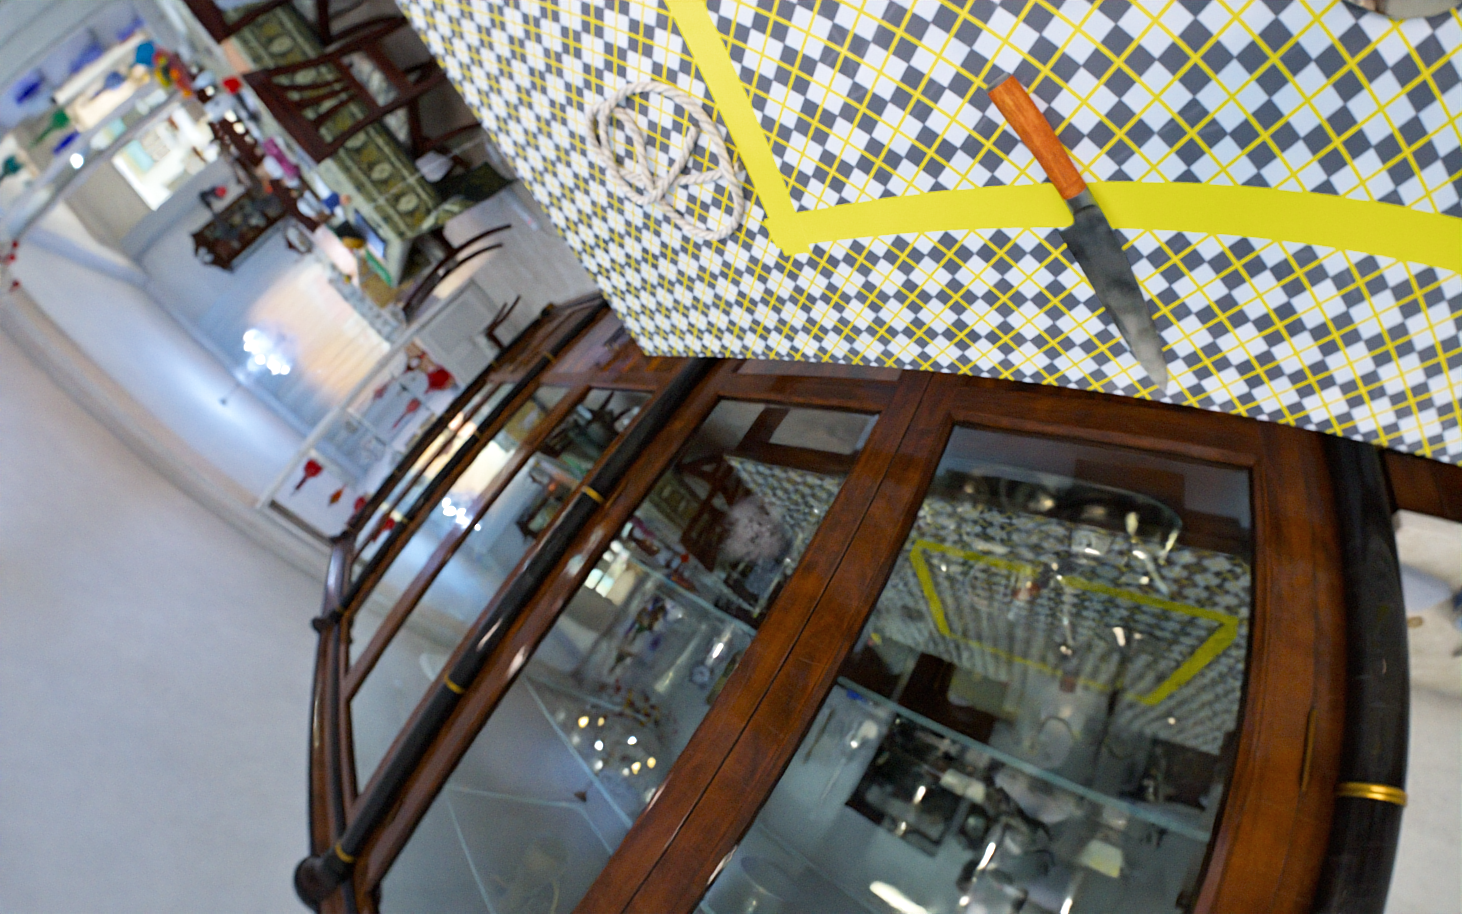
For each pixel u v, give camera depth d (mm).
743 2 255
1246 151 153
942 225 343
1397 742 114
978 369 452
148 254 3159
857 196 366
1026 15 177
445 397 6225
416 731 647
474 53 400
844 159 341
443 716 677
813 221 417
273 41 772
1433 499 207
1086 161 230
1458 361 103
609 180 511
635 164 466
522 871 648
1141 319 285
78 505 896
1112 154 215
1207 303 242
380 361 2946
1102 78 181
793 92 308
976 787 389
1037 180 263
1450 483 194
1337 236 140
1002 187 285
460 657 721
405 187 1361
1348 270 146
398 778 607
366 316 5895
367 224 1461
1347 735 155
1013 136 248
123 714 628
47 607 527
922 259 385
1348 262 143
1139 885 236
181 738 796
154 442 1677
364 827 550
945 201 323
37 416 795
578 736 687
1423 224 88
